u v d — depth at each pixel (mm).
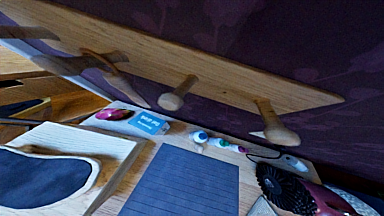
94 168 169
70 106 713
